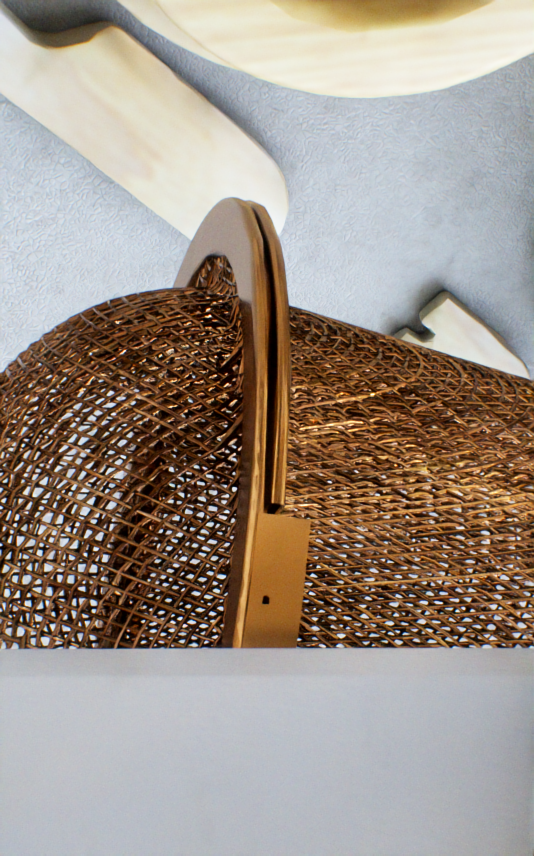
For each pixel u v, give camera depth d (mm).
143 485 127
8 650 98
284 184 492
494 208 517
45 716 90
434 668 95
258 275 129
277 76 443
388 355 139
